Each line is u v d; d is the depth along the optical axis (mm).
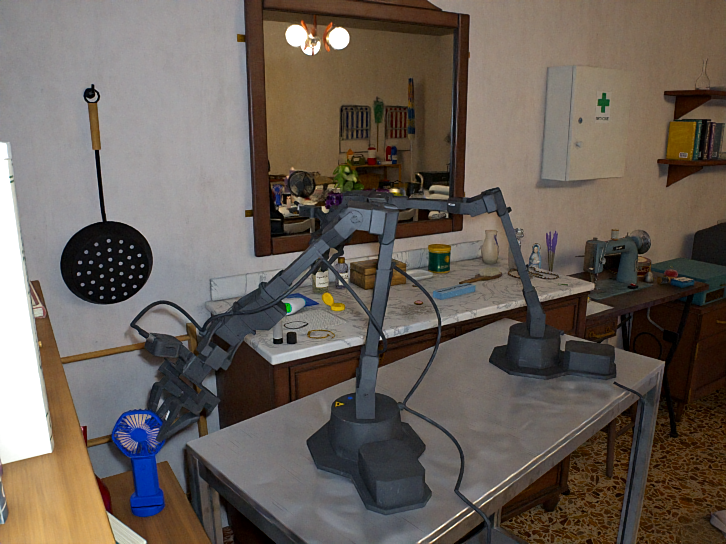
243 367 1613
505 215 1356
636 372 1380
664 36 2760
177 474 1889
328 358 1490
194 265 1774
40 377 412
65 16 1450
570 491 2338
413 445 1061
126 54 1547
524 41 2286
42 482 387
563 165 2382
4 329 390
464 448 1066
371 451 960
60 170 1522
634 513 1527
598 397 1257
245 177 1801
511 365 1408
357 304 1766
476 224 2354
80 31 1476
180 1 1589
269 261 1905
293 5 1727
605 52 2554
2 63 1399
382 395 1098
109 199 1604
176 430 952
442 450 1060
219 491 1017
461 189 2227
